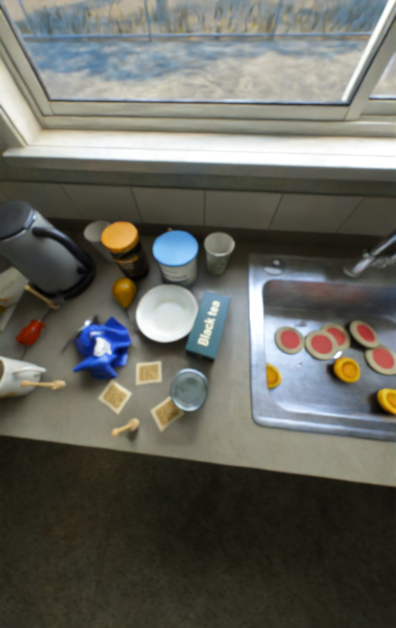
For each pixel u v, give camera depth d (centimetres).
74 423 43.0
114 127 46.7
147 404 44.3
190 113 43.4
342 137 43.6
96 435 41.9
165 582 92.3
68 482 109.2
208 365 47.7
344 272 57.7
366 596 89.1
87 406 44.4
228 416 42.9
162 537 98.9
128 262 50.2
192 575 93.1
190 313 51.5
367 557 94.3
